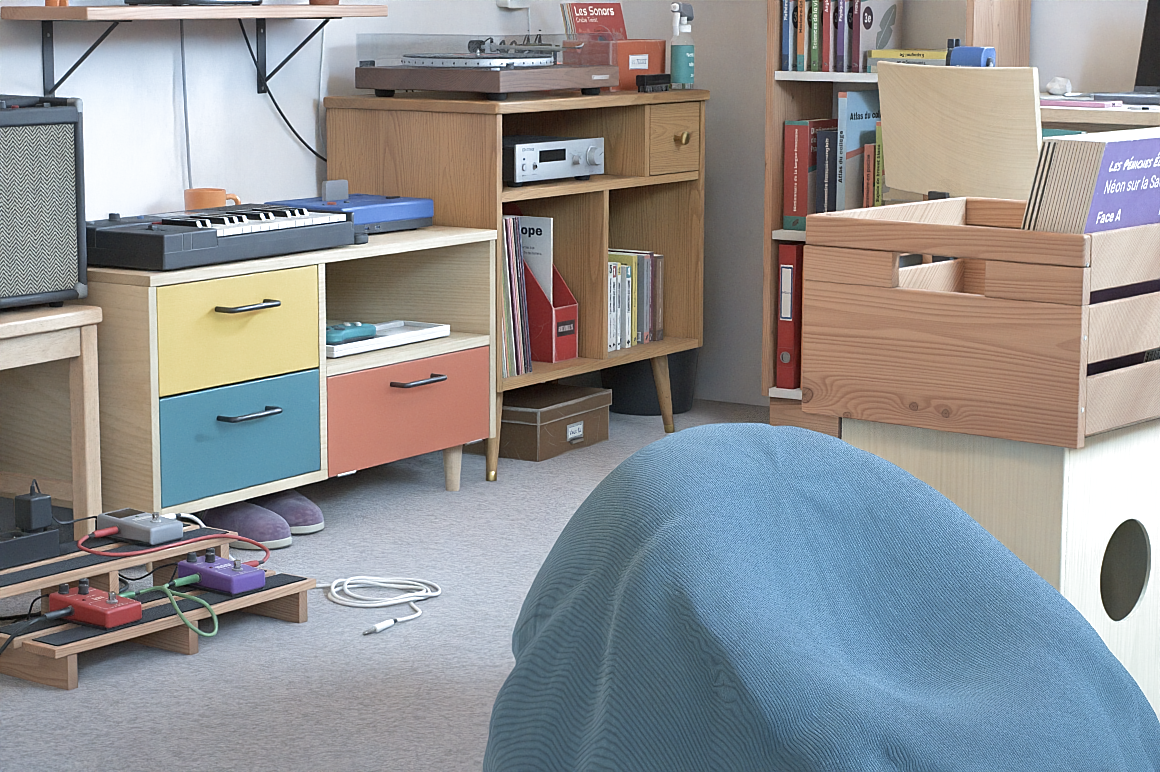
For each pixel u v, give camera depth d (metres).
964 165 4.112
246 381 4.185
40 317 3.832
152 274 3.968
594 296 5.066
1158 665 2.928
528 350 4.890
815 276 2.859
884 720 2.141
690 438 2.416
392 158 4.840
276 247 4.213
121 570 4.113
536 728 2.263
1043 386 2.684
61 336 3.896
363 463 4.452
